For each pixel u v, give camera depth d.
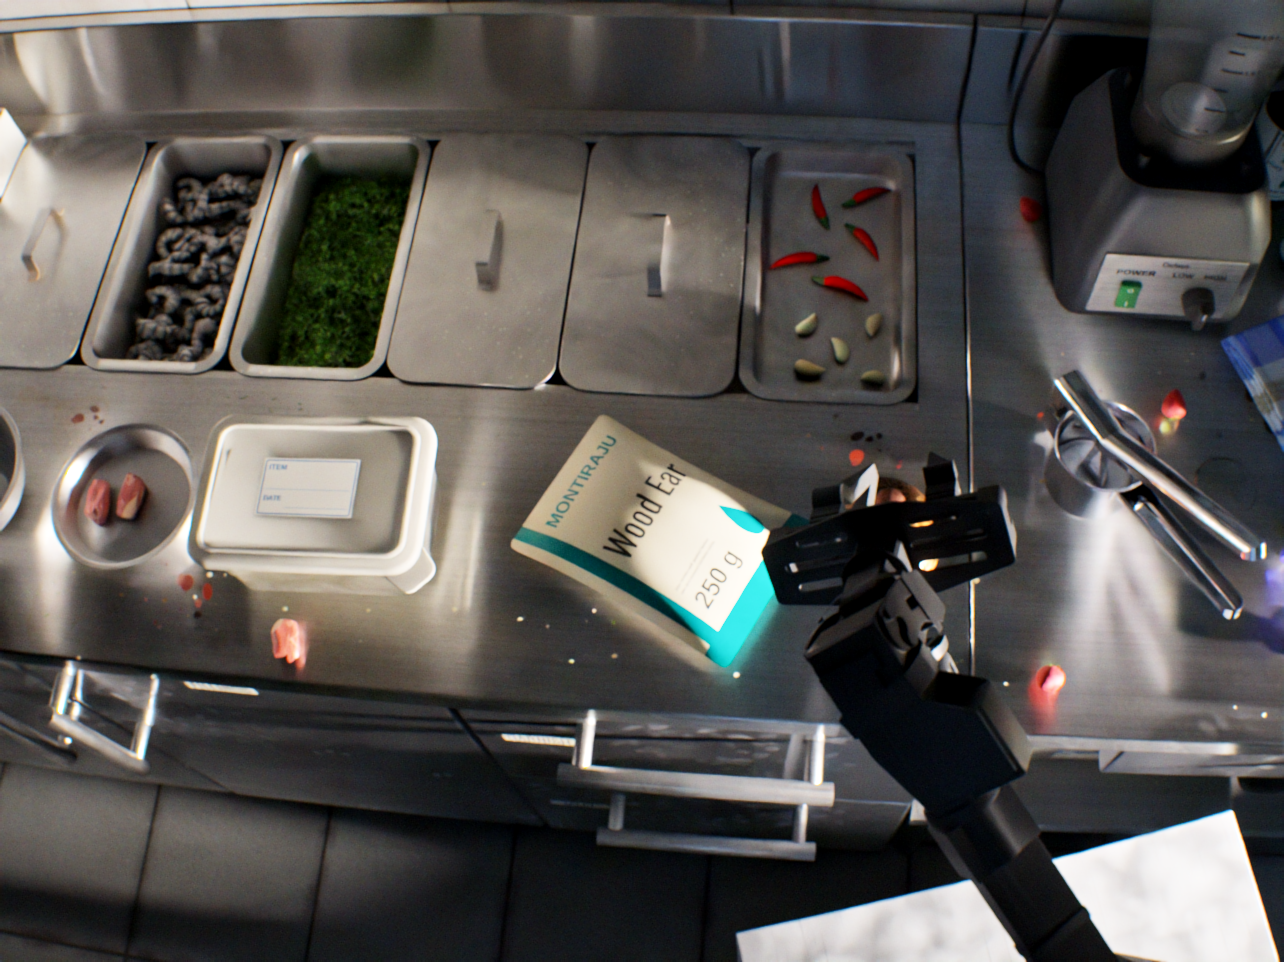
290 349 1.377
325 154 1.455
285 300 1.421
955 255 1.304
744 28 1.284
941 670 0.677
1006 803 0.662
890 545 0.738
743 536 1.134
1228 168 1.101
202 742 1.522
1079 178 1.176
